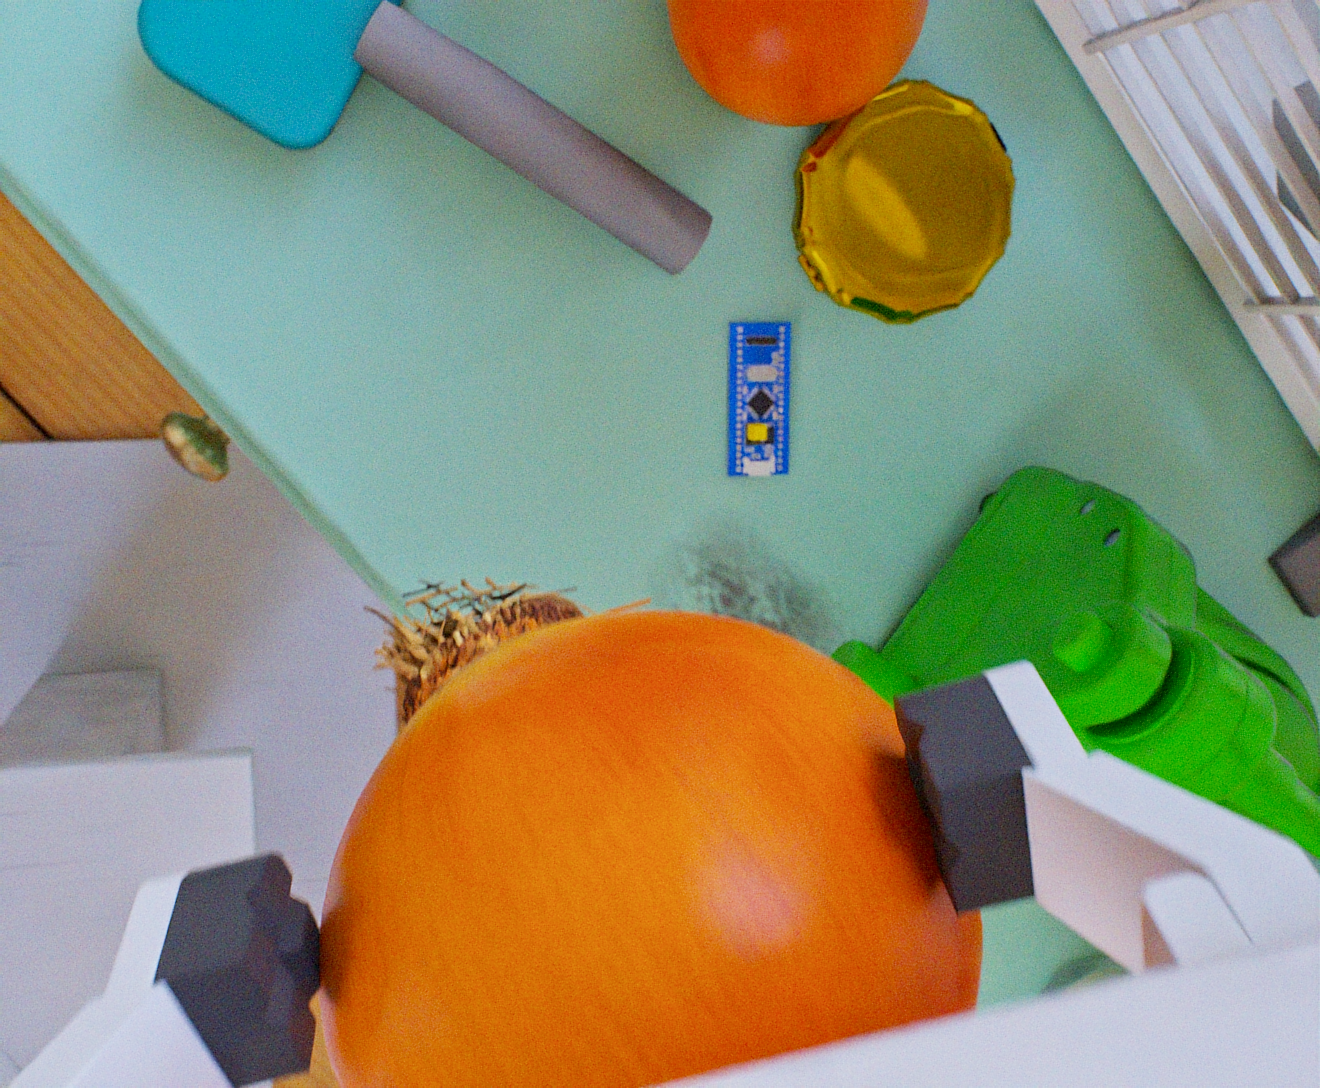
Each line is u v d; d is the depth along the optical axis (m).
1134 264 0.478
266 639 1.138
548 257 0.432
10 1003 0.567
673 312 0.445
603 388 0.444
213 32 0.373
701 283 0.445
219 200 0.407
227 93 0.378
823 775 0.132
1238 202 0.429
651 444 0.452
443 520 0.441
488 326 0.432
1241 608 0.515
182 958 0.128
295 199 0.412
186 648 1.125
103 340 1.077
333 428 0.427
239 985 0.127
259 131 0.385
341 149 0.412
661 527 0.458
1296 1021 0.085
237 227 0.410
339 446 0.429
